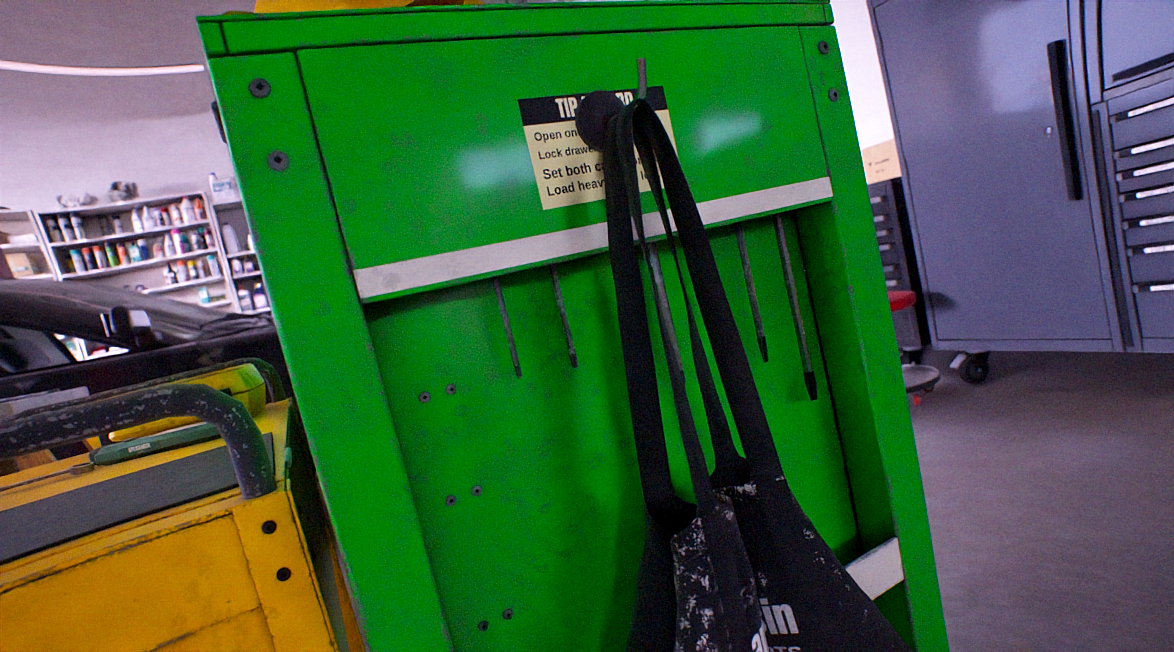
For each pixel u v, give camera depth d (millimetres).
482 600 465
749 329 581
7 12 5273
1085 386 2326
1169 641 1123
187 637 392
